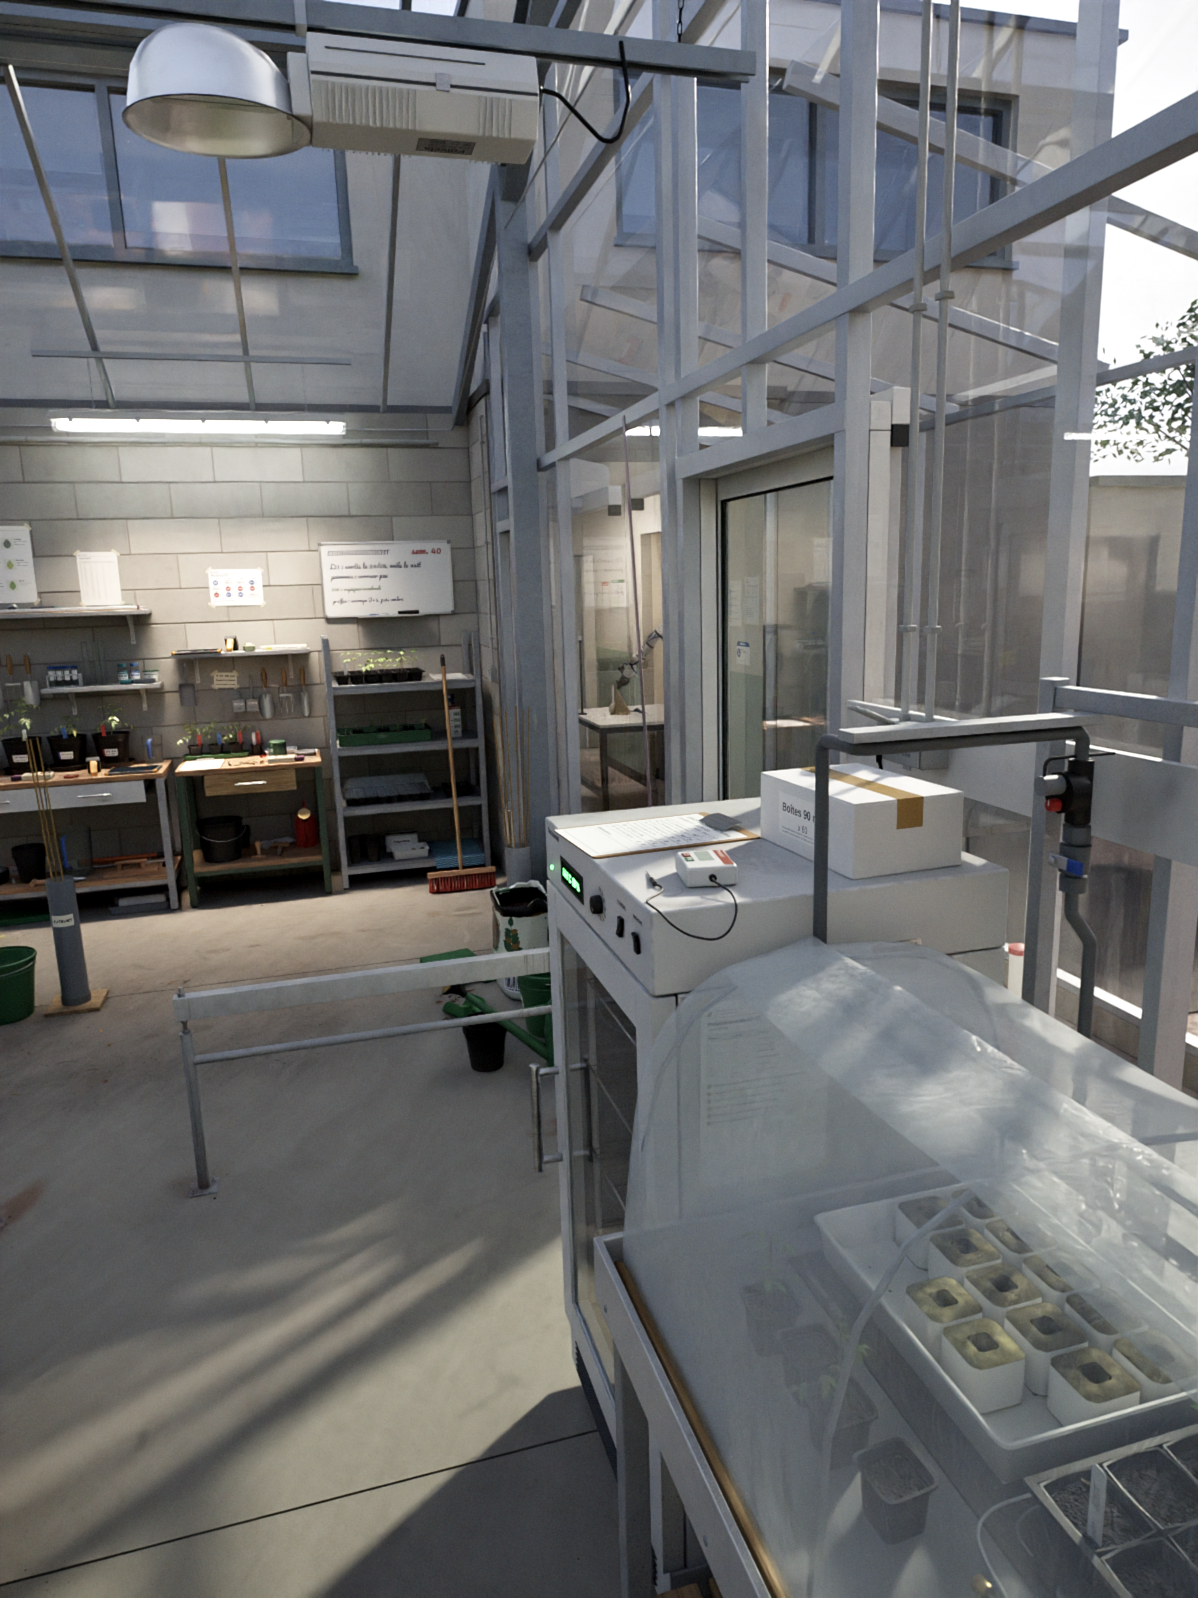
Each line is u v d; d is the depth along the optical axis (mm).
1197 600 1324
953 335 6440
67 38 3828
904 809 1576
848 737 1320
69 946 4438
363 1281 2666
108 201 5792
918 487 4800
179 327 5946
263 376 6117
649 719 7761
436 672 6534
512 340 4520
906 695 1912
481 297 5255
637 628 3446
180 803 5765
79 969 4480
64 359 5817
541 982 3981
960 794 1606
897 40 5991
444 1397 2275
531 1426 2189
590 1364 2083
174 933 5466
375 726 6387
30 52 3867
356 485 6190
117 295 5830
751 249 2475
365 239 6130
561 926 1995
